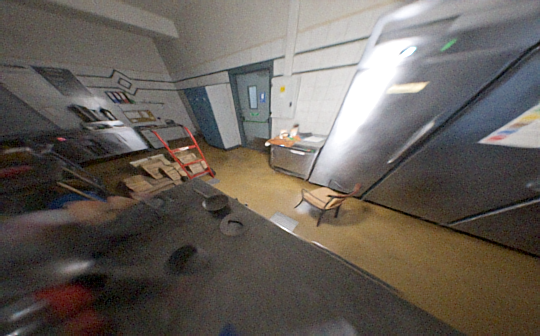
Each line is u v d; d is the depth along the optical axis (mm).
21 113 2268
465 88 689
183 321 305
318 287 356
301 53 1573
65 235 368
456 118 779
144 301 337
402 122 915
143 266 383
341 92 1594
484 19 558
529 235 914
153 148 3742
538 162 706
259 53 1845
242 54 1994
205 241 479
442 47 652
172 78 3509
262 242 472
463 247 1122
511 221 921
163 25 2284
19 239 303
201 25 2079
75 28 2271
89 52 2479
